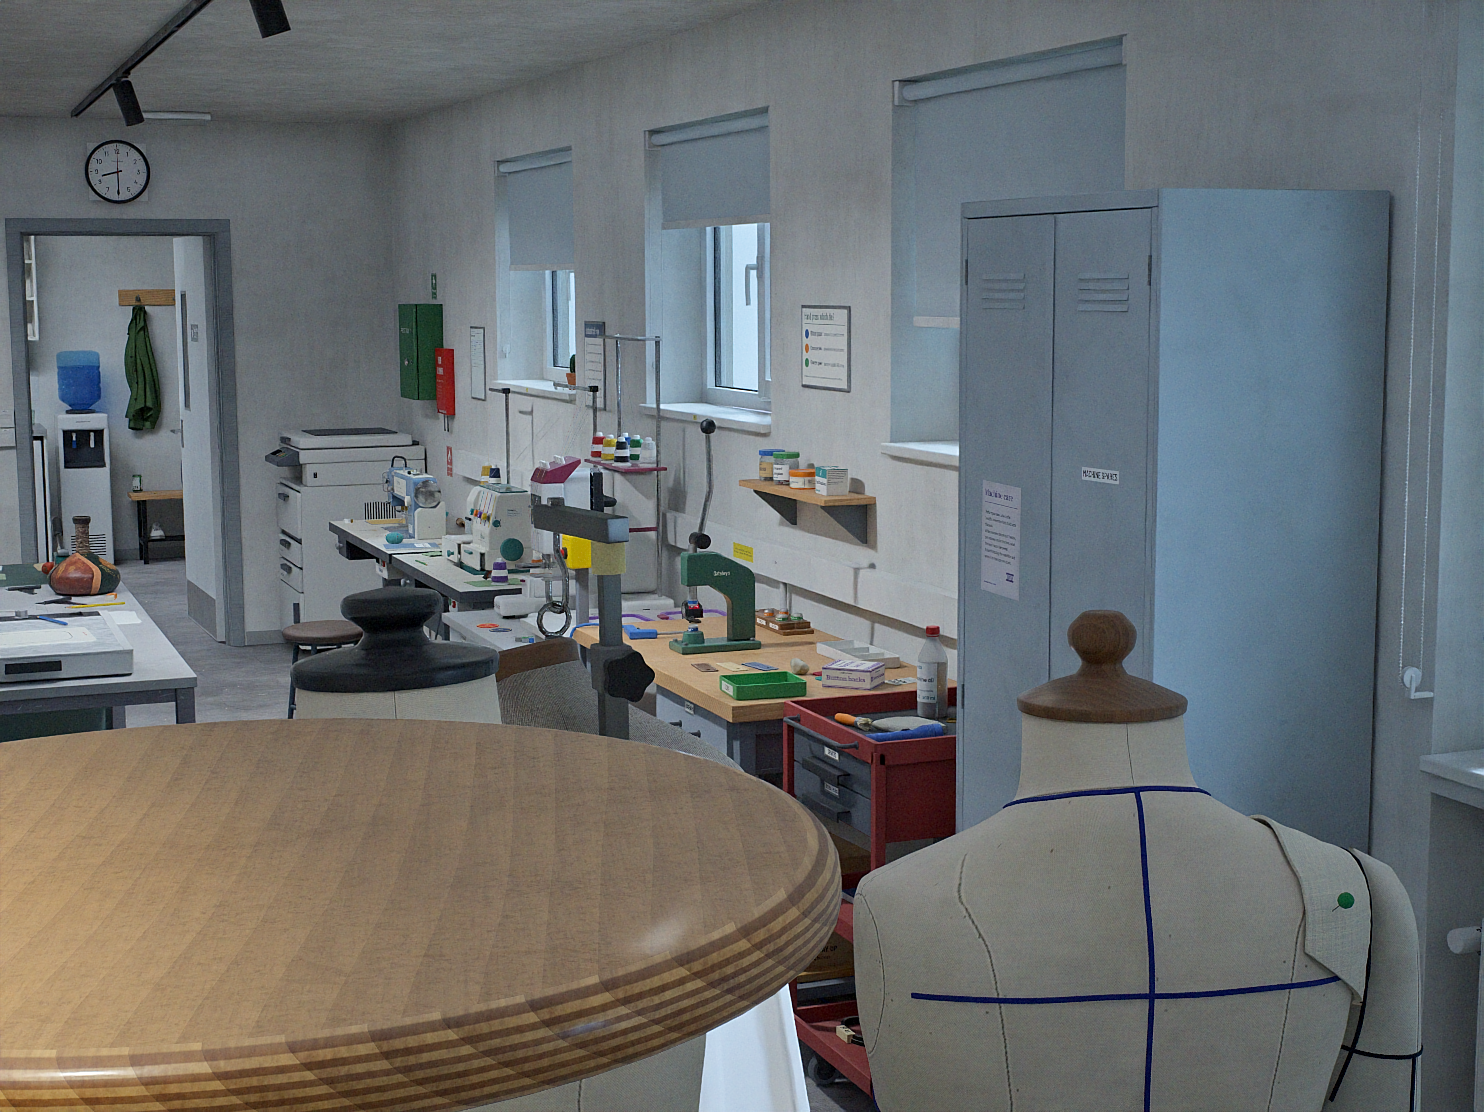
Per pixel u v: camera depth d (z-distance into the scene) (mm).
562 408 8135
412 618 1199
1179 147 4191
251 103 9316
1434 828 3611
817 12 5757
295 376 10601
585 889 544
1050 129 4747
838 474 5605
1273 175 3914
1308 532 3614
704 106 6577
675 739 1704
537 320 9015
